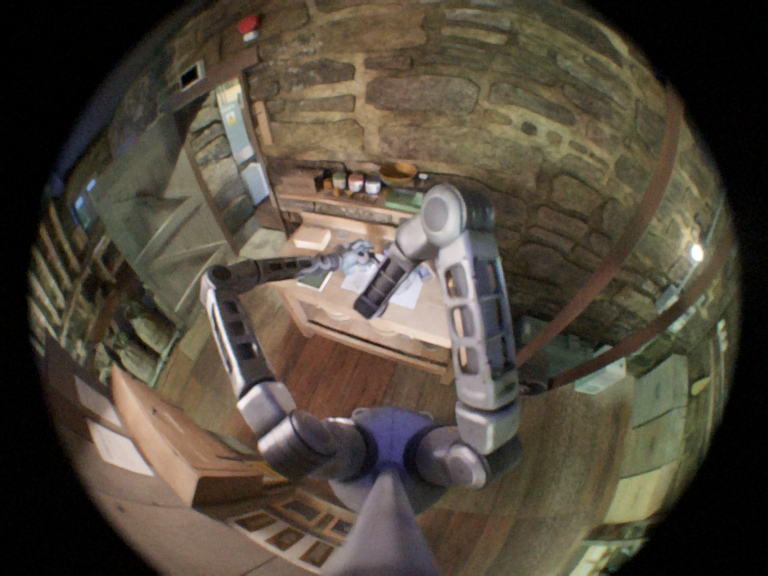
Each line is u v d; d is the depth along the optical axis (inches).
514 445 15.44
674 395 33.20
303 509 34.05
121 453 10.36
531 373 56.39
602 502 39.33
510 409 14.88
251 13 15.94
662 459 20.95
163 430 21.15
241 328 21.88
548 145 31.86
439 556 43.23
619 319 54.00
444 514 52.97
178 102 38.57
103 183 26.92
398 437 24.35
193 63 26.05
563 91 21.68
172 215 64.75
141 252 55.13
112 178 30.46
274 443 15.75
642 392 57.89
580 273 49.64
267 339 86.48
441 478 17.85
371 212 61.15
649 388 53.52
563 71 18.38
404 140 42.87
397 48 26.34
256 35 22.83
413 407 73.35
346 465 18.78
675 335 40.61
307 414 18.80
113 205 35.48
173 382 73.99
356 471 20.68
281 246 112.36
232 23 17.01
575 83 18.96
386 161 48.74
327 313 76.60
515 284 62.51
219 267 24.00
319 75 33.92
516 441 15.70
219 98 74.74
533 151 34.34
